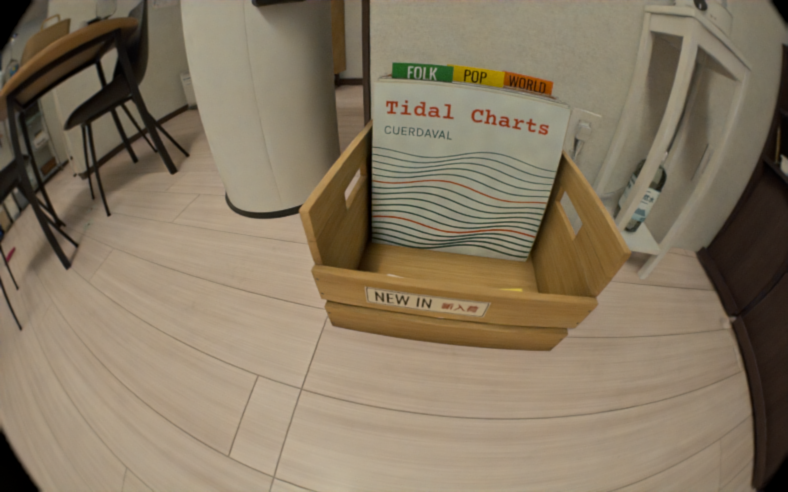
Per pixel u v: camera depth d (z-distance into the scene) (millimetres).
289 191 591
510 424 303
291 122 491
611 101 388
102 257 486
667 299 444
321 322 425
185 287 452
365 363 377
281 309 438
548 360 374
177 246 538
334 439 288
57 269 415
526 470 247
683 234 544
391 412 323
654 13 196
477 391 345
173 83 1520
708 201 443
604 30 292
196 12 265
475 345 393
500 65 403
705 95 274
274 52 376
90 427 167
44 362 190
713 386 250
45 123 822
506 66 402
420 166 445
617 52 313
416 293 313
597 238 293
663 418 250
